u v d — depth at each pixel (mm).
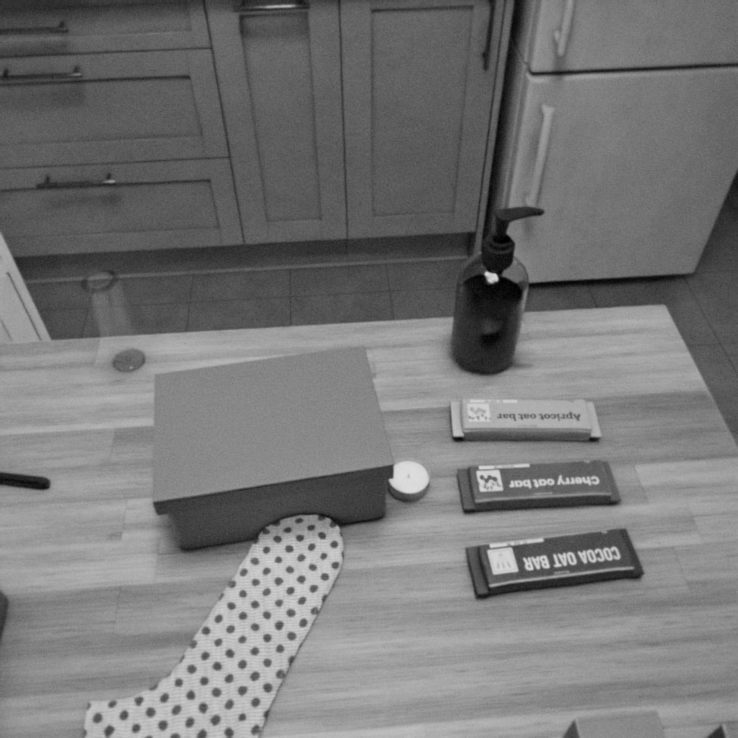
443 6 1676
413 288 2217
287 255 2249
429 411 732
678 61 1683
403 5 1661
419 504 660
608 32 1621
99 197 1983
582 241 2058
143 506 662
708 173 1918
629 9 1587
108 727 534
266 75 1766
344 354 664
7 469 691
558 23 1598
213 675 558
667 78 1712
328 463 584
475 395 745
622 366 769
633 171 1897
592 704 543
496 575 594
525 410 708
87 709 542
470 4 1670
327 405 624
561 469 662
